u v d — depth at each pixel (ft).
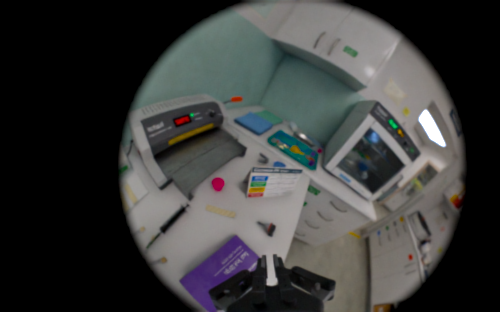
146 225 0.421
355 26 1.065
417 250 2.324
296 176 1.415
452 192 2.173
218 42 0.918
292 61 2.637
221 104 1.403
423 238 2.908
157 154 0.719
